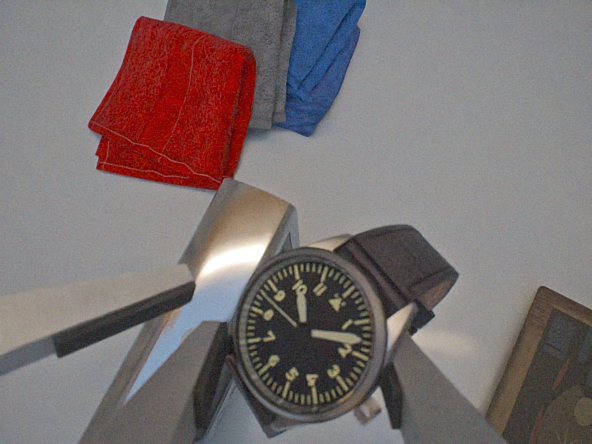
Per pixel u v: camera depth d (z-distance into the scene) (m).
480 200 0.355
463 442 0.076
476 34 0.411
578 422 0.285
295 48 0.370
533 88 0.389
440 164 0.367
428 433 0.078
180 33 0.354
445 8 0.422
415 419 0.082
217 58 0.336
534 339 0.303
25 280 0.344
